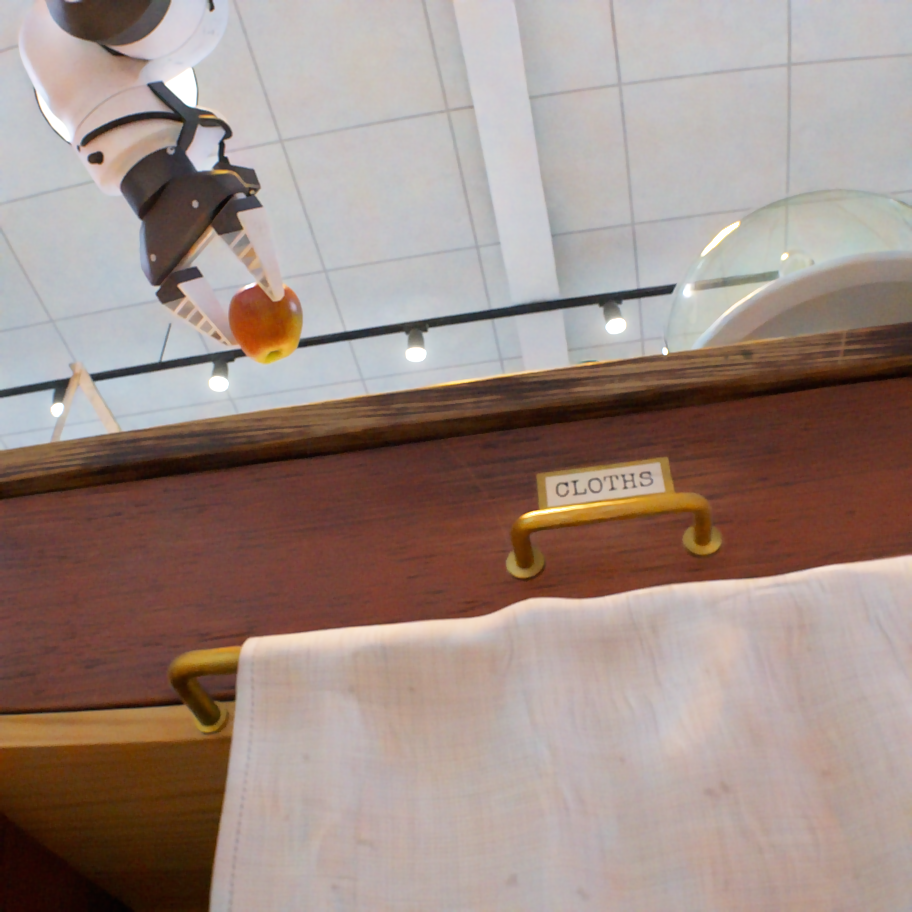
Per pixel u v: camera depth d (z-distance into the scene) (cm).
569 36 329.1
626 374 57.6
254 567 55.0
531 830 35.8
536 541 52.8
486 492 55.5
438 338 429.9
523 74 314.7
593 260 400.2
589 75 340.1
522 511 54.2
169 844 59.8
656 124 354.4
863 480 51.3
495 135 331.5
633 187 374.7
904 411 53.8
